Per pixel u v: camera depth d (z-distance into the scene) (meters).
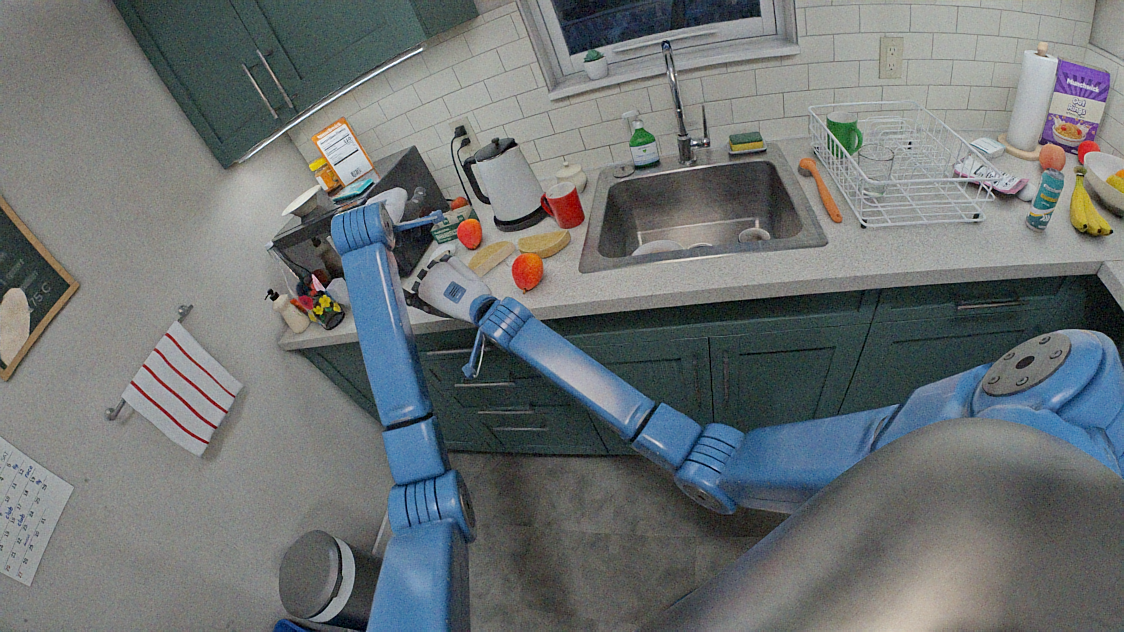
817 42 0.780
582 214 1.006
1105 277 0.411
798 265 0.694
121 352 0.714
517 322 0.695
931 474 0.102
